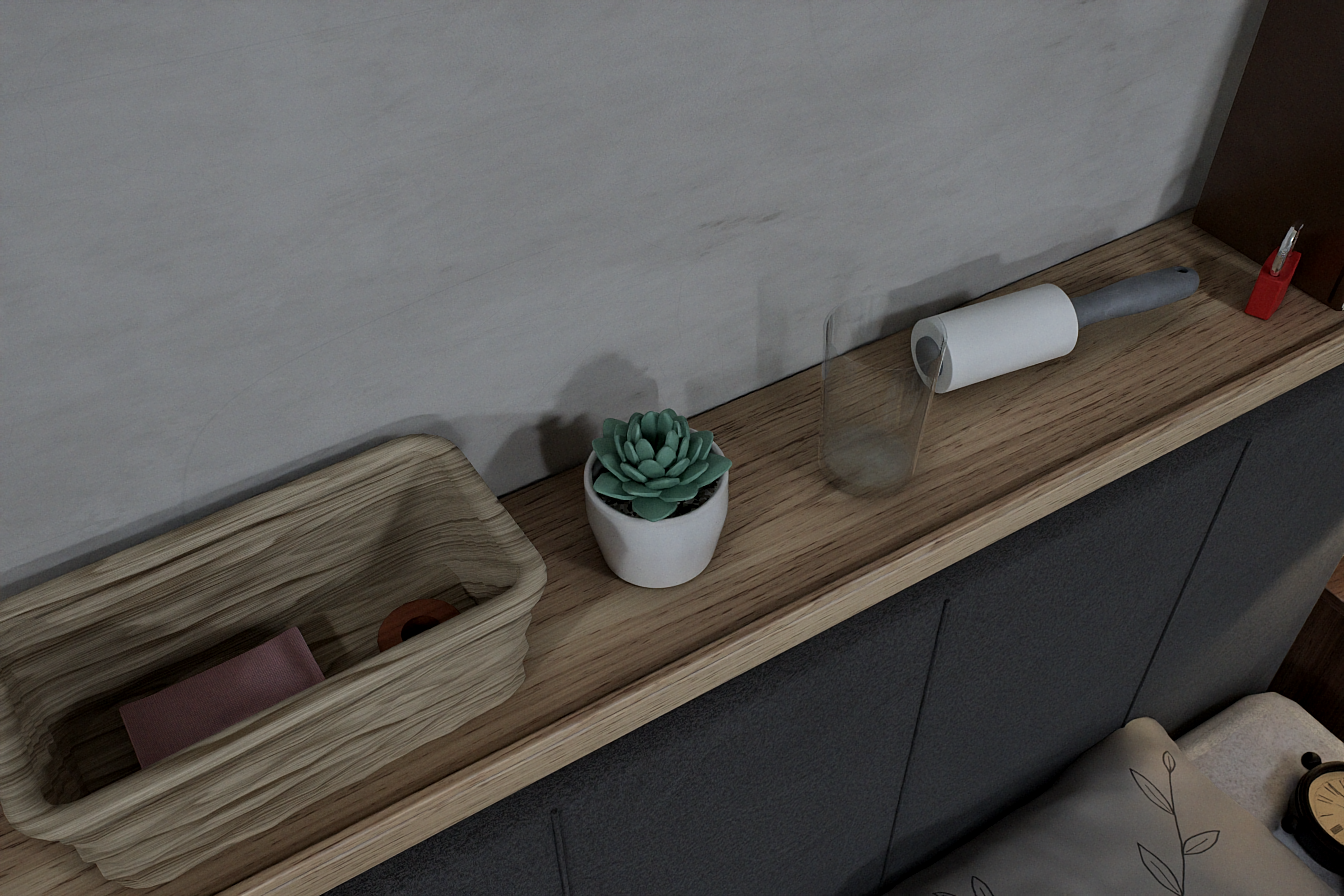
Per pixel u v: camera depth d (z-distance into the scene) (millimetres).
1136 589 1172
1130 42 835
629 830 913
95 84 498
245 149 547
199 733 615
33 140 498
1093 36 811
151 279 561
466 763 634
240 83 528
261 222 572
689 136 678
